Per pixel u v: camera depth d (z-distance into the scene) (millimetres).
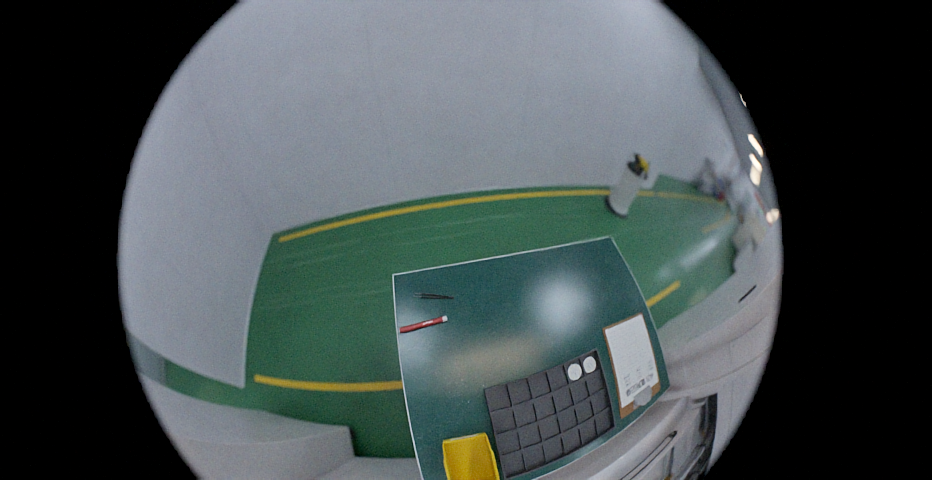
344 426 830
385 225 1784
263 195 1423
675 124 1187
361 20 577
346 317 1326
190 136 408
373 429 920
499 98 1260
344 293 1428
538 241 1654
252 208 1474
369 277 1501
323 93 949
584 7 421
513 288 616
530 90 1200
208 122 546
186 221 590
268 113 868
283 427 540
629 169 1472
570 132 1543
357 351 1198
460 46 883
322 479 377
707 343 253
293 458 350
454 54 934
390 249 1639
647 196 2140
